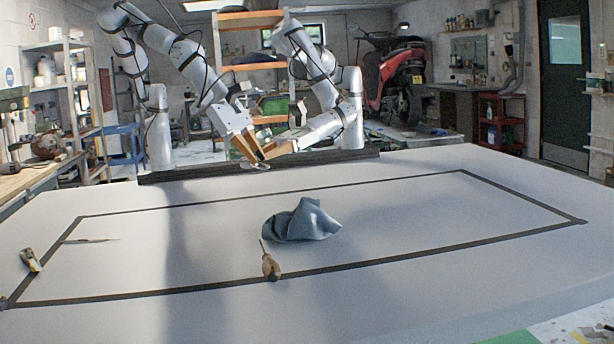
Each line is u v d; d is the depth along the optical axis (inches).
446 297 28.97
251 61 135.97
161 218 50.34
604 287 29.36
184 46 46.79
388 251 37.22
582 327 78.37
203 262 37.70
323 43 387.81
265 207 51.75
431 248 36.99
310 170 68.22
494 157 67.86
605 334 74.50
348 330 26.35
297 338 25.93
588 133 173.95
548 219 40.52
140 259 38.98
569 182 51.60
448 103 280.97
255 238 42.44
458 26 270.15
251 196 56.63
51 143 131.24
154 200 58.07
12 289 33.27
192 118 367.96
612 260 30.54
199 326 27.78
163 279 34.79
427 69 336.07
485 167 62.15
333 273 34.08
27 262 37.34
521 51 210.27
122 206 56.30
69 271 36.84
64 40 136.98
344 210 48.61
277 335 26.38
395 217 45.17
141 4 249.82
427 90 295.02
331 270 34.60
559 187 50.01
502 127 234.38
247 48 375.54
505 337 65.64
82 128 170.58
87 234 46.32
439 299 28.83
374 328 26.31
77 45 154.12
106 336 26.69
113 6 49.98
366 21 387.43
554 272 30.27
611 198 44.25
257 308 29.70
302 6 332.77
